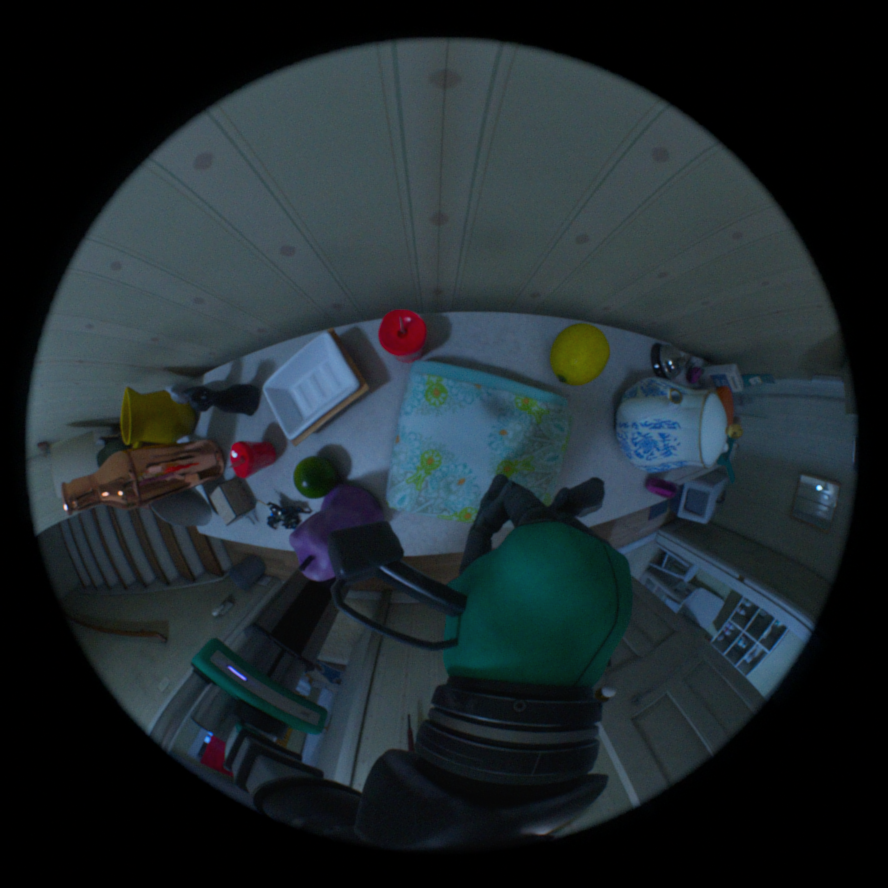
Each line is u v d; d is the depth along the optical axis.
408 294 0.211
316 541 0.158
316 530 0.165
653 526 1.225
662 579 1.076
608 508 0.284
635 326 0.249
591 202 0.063
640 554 1.260
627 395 0.221
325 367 0.218
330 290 0.173
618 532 1.202
